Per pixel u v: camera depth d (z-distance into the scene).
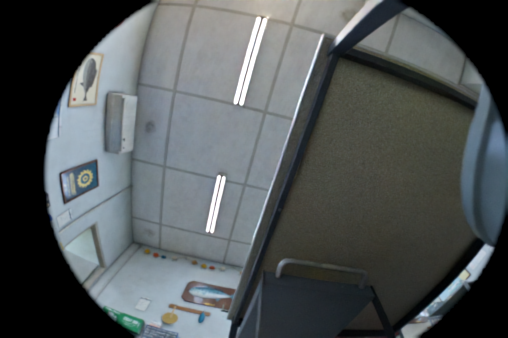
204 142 2.745
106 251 2.676
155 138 2.721
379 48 2.263
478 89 2.222
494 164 0.114
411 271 0.847
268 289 0.605
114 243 2.862
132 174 2.937
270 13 2.126
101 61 1.660
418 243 0.780
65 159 1.658
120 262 2.951
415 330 2.879
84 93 1.631
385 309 0.966
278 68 2.377
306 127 0.552
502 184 0.109
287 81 2.440
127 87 2.252
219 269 3.457
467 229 0.758
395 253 0.799
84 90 1.615
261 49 2.293
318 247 0.781
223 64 2.359
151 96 2.497
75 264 2.437
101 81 1.809
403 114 0.581
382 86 0.551
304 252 0.792
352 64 0.530
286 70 2.389
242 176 2.943
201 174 2.928
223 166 2.882
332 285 0.640
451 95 0.517
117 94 1.978
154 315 2.330
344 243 0.774
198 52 2.298
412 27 2.130
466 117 0.578
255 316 0.668
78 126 1.717
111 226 2.710
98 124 1.993
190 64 2.352
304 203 0.703
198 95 2.500
